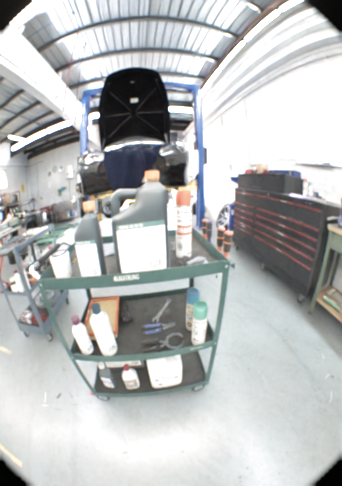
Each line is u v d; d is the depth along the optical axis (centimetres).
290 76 117.2
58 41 98.0
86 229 46.0
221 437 52.5
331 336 84.2
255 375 86.1
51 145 599.0
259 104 215.6
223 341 121.2
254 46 143.6
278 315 135.0
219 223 401.1
